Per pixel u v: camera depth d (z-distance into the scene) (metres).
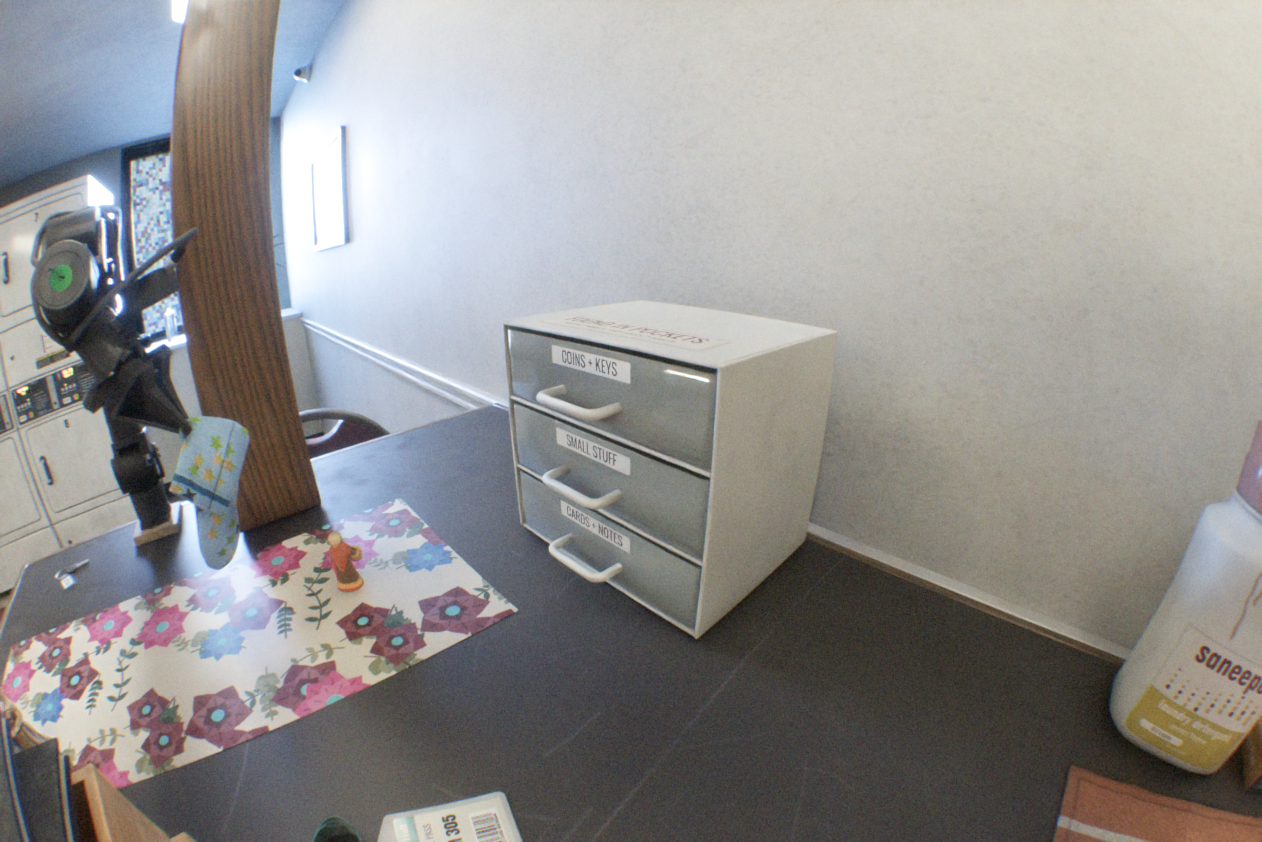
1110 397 0.295
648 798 0.278
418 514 0.625
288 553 0.526
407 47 1.006
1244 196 0.115
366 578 0.495
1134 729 0.195
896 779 0.262
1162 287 0.227
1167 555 0.258
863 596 0.458
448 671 0.385
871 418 0.500
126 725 0.242
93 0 0.438
